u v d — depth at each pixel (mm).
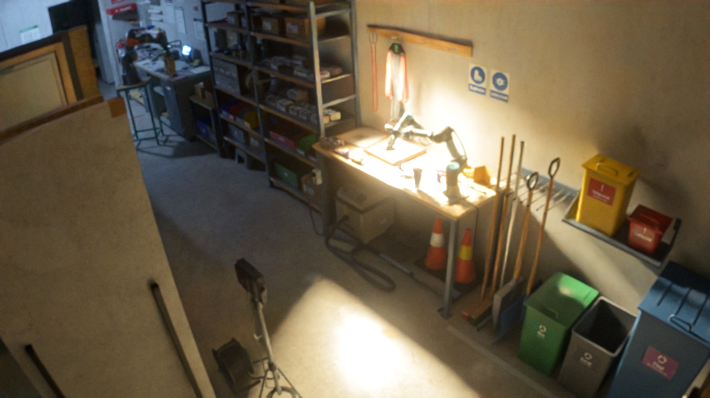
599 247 2886
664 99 2190
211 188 5331
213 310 3694
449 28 3150
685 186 2267
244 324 3557
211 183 5429
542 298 2880
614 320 2822
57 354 1884
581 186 2837
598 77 2460
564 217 2755
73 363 1959
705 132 2064
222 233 4579
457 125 3464
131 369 2203
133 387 2256
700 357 1943
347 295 3779
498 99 3082
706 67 1930
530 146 3034
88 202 1730
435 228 3821
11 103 2689
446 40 3216
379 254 4137
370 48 3843
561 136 2817
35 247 1643
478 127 3317
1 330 1654
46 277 1722
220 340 3425
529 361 3049
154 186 5460
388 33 3592
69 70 2890
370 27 3714
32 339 1771
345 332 3450
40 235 1641
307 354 3290
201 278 4028
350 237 4423
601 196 2502
